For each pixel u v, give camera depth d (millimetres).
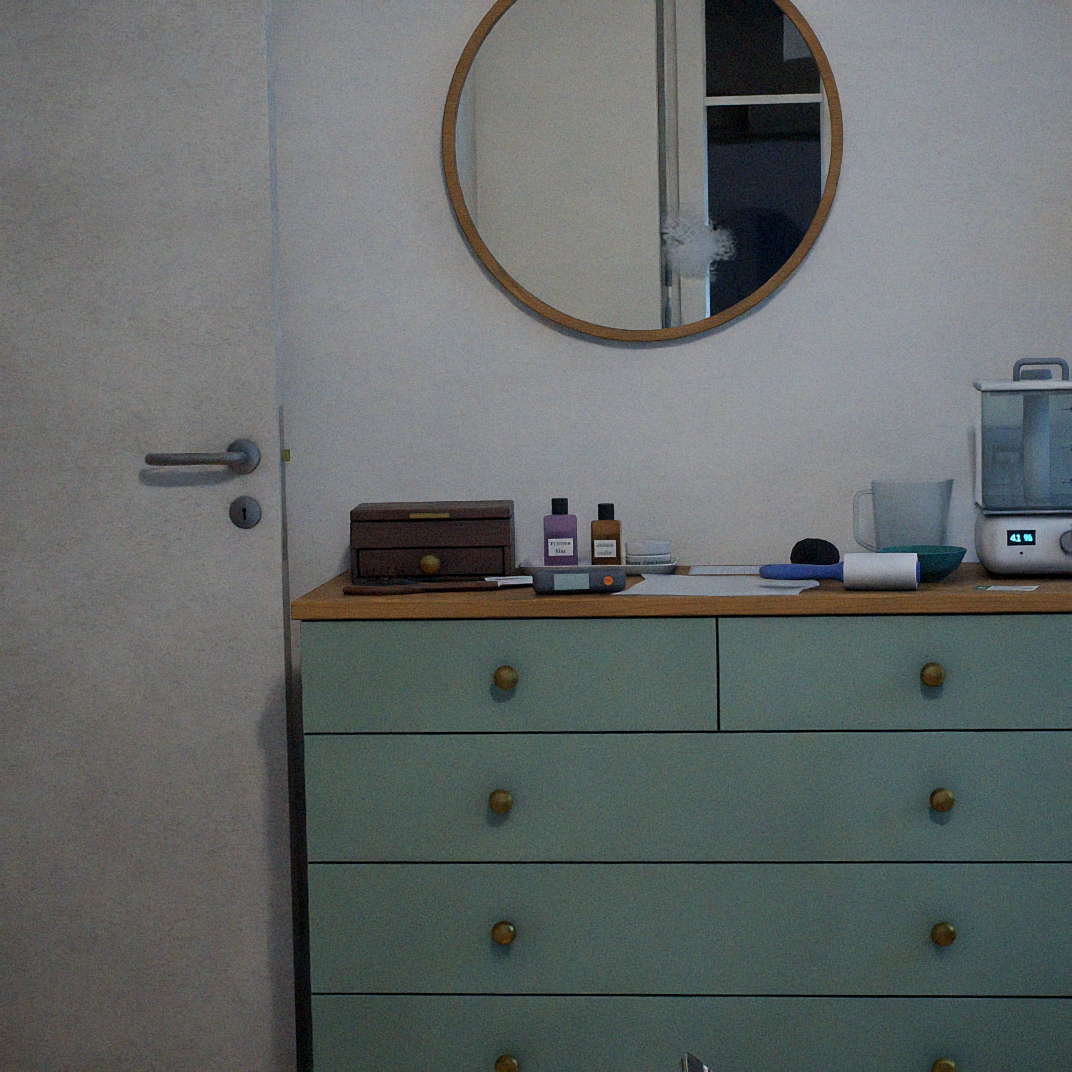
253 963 4017
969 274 3994
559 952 3666
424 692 3654
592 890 3654
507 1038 3684
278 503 3948
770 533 4058
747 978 3642
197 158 3924
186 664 3994
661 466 4067
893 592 3603
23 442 4009
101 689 4021
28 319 3991
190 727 4002
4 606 4037
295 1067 4020
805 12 3986
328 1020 3708
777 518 4055
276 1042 4021
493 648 3639
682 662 3614
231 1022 4031
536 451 4085
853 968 3626
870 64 3983
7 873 4073
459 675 3647
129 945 4049
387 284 4086
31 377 3998
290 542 4137
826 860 3617
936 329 4006
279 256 4100
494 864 3665
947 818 3595
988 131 3973
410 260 4080
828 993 3632
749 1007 3645
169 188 3935
